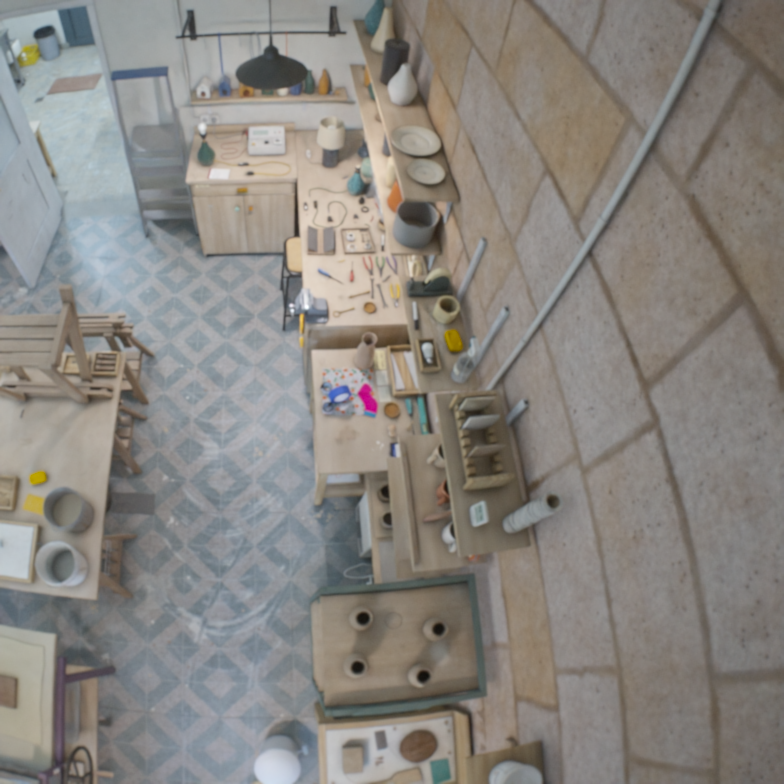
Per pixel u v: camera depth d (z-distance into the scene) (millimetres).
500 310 1750
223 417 3497
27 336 2214
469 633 1645
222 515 3093
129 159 3828
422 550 1768
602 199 1096
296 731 2298
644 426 941
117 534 2885
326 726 1788
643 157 904
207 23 3177
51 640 1891
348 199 3479
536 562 1381
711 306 748
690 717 588
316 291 3018
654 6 789
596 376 1140
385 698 1512
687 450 791
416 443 2027
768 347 607
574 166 1213
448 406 1680
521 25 1399
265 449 3363
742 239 662
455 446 1595
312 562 2920
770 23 511
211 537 3007
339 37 3299
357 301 2977
